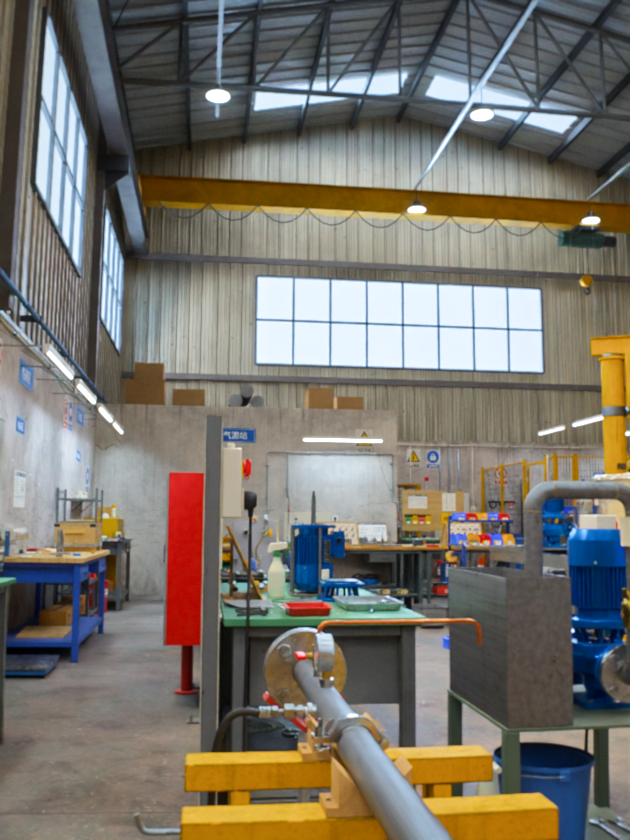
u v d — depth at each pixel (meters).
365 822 0.974
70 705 4.885
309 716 1.251
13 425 7.119
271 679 1.651
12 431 7.086
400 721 2.803
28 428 7.735
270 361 16.691
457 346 17.222
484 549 10.128
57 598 8.884
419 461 16.774
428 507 12.954
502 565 6.818
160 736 4.214
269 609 3.032
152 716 4.647
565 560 5.444
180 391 13.019
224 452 2.819
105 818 3.019
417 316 17.191
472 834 0.987
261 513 12.677
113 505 11.873
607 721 2.276
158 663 6.395
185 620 4.821
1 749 3.905
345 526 10.556
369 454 12.993
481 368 17.230
